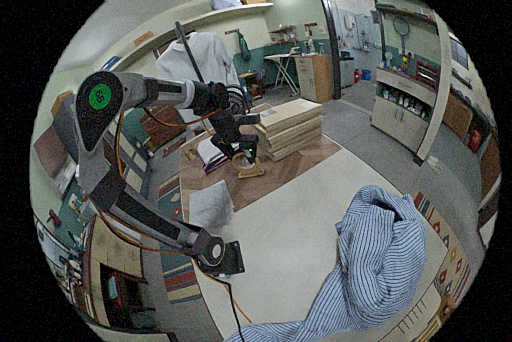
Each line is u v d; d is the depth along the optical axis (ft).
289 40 6.414
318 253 0.964
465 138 2.220
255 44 8.334
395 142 4.323
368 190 0.959
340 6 4.668
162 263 3.392
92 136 0.195
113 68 3.530
